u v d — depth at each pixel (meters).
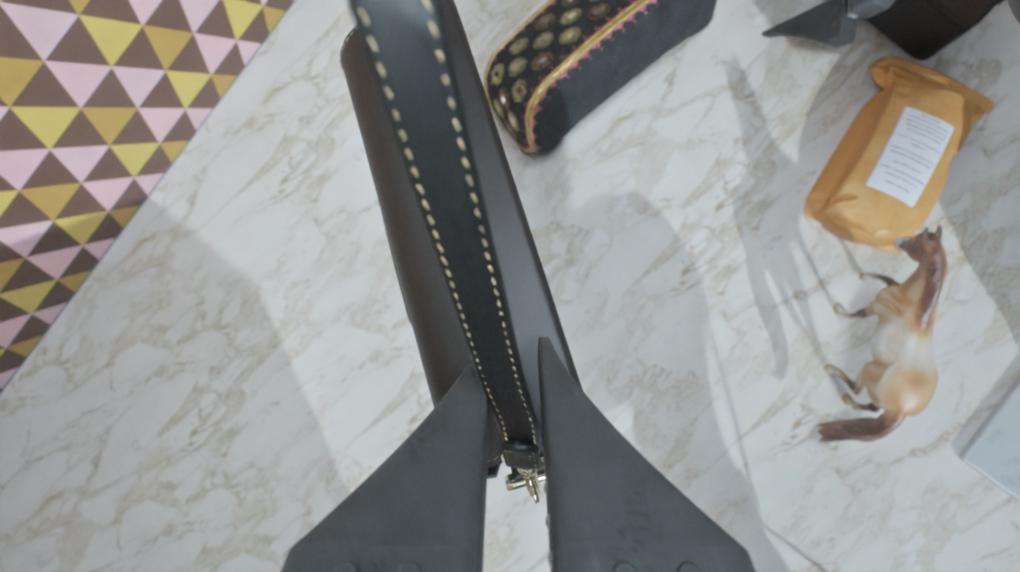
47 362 0.672
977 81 0.599
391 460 0.121
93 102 0.534
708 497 0.597
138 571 0.647
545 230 0.630
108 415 0.662
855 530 0.582
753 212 0.611
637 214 0.622
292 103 0.665
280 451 0.641
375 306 0.641
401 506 0.110
